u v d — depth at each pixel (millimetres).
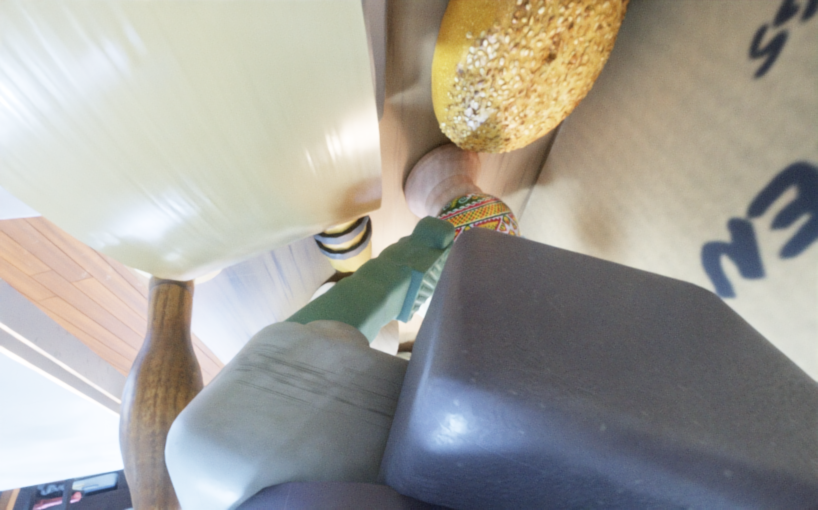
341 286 98
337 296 94
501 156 191
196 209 51
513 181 208
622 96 142
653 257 145
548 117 139
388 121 162
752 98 102
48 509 1458
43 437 364
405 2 126
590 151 164
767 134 101
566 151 179
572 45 118
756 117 102
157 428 96
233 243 64
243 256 74
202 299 249
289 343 53
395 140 171
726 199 115
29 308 257
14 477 465
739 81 104
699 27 111
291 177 50
